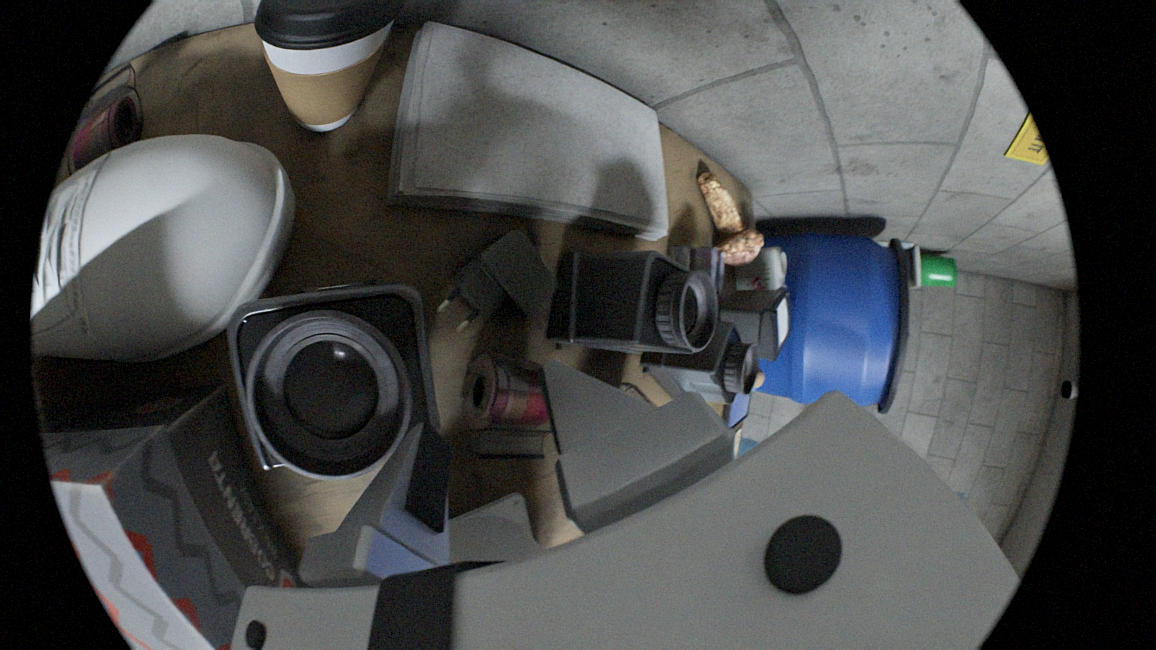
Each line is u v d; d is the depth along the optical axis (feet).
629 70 0.719
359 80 0.309
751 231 1.124
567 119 0.668
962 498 1.421
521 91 0.582
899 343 1.182
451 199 0.573
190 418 0.217
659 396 1.134
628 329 0.608
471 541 0.604
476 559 0.548
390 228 0.541
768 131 0.916
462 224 0.630
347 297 0.297
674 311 0.578
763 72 0.577
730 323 0.883
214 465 0.253
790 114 0.746
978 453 1.338
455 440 0.674
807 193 1.461
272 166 0.297
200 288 0.222
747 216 1.574
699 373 0.880
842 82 0.452
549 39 0.590
